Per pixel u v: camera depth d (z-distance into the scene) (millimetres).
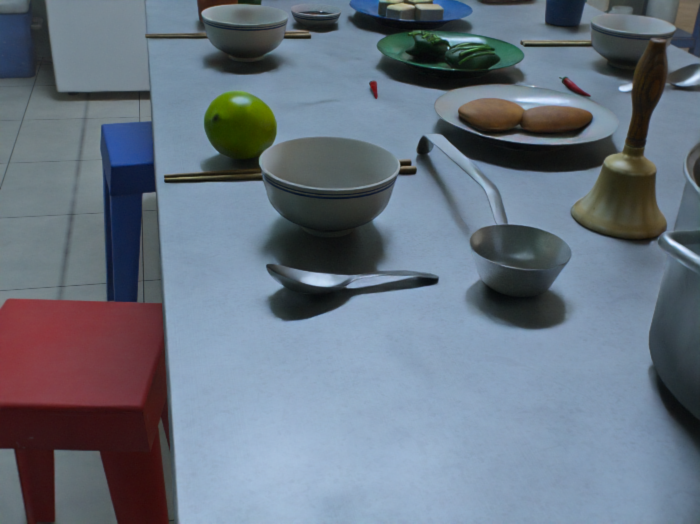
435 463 468
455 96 984
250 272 644
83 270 2108
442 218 743
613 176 725
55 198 2463
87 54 3123
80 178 2595
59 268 2111
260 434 483
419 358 555
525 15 1473
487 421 502
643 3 4219
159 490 1048
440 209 760
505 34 1346
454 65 1118
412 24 1324
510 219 748
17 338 1075
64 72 3136
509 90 1015
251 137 801
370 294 624
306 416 498
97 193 2506
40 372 1016
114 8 3068
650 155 903
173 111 955
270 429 487
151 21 1313
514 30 1373
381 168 724
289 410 503
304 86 1060
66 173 2623
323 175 749
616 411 516
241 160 839
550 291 640
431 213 751
